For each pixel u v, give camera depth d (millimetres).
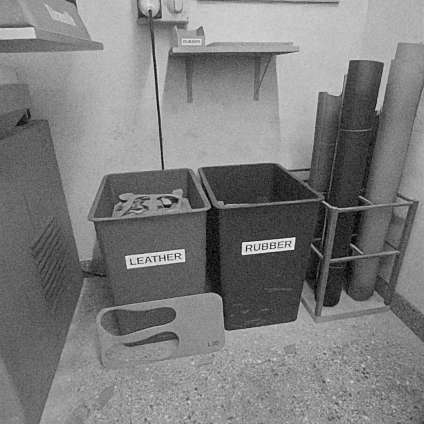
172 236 1000
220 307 1138
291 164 1550
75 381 1043
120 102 1293
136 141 1369
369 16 1312
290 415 928
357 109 976
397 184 1100
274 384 1022
